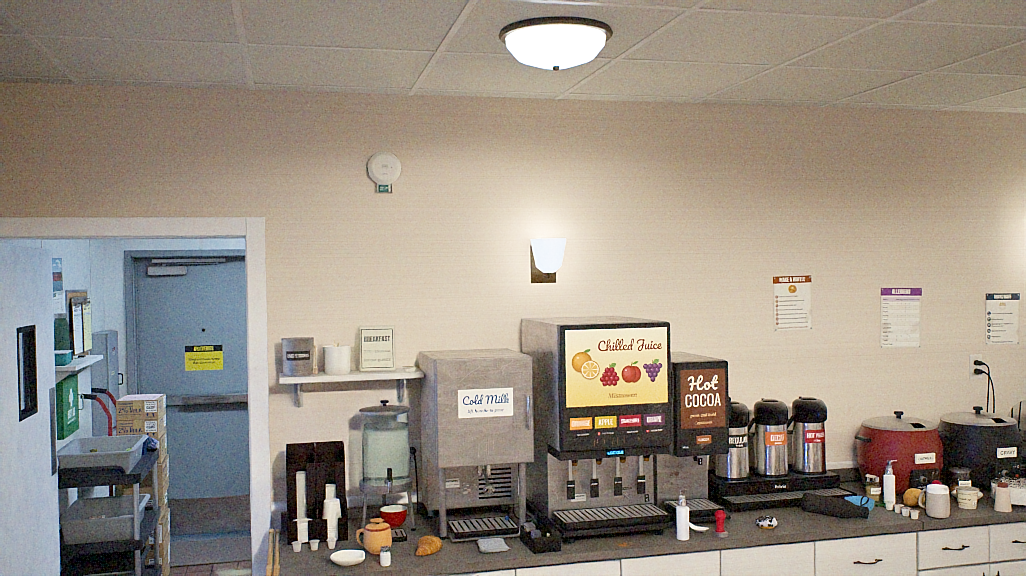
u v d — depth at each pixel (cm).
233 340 680.7
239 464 683.2
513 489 364.2
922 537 355.0
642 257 397.5
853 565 348.2
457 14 259.6
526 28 267.7
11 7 246.1
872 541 349.9
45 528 413.3
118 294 651.6
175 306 670.9
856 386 422.9
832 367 419.9
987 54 318.8
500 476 362.9
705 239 404.2
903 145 426.5
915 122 427.8
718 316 406.3
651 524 335.6
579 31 266.3
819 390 418.5
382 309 371.8
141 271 665.0
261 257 358.9
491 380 334.7
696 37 289.3
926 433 388.0
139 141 349.3
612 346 330.5
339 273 367.5
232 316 680.3
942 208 432.0
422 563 310.7
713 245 405.1
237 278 680.6
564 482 347.1
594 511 344.1
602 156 392.5
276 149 361.1
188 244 661.9
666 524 336.6
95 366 599.4
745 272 408.9
